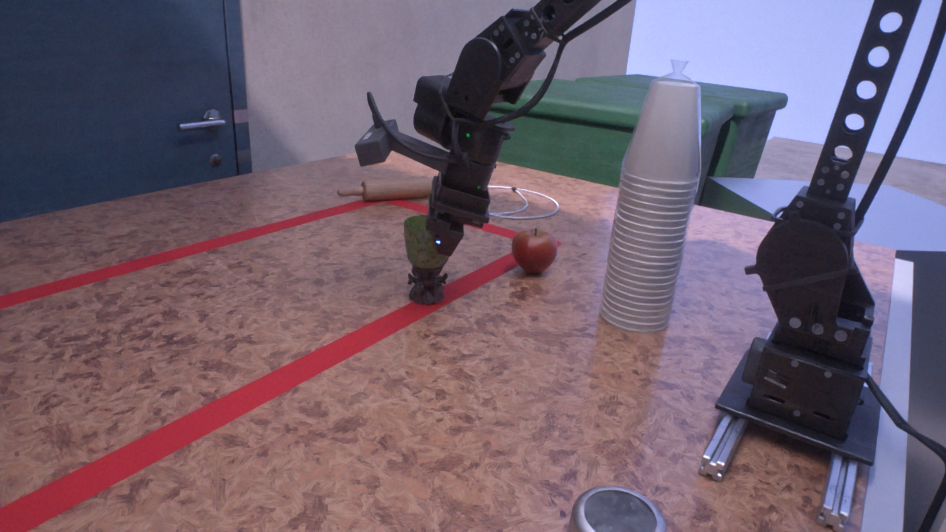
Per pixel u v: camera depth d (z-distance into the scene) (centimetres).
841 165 51.7
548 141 197.9
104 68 122.5
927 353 143.2
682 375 68.4
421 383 63.5
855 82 49.4
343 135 181.8
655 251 72.9
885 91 48.4
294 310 76.5
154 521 44.4
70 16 114.9
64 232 95.4
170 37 131.8
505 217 116.5
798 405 56.0
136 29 125.5
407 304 80.2
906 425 55.6
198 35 136.9
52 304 73.6
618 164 189.6
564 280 91.1
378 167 147.1
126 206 108.9
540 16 63.1
